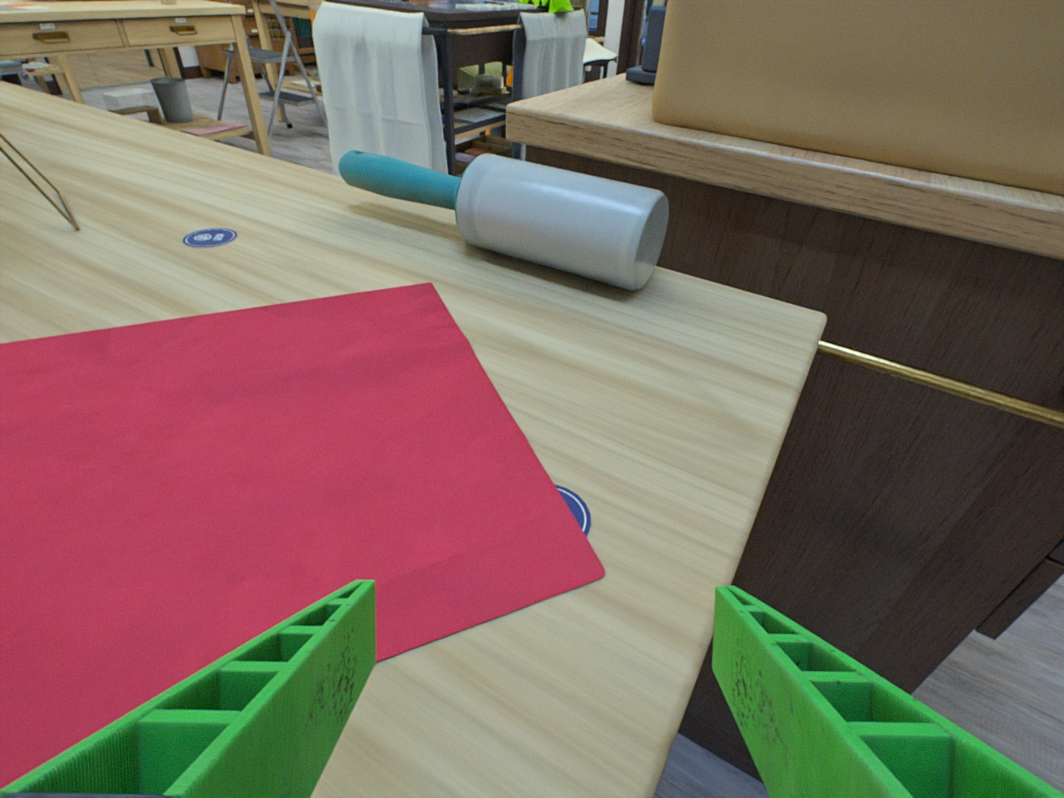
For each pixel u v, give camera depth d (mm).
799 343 303
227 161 494
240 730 68
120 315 287
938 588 548
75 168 458
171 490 198
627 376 270
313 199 432
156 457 210
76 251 341
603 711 148
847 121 413
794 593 646
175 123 3120
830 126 420
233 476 205
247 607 165
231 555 179
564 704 149
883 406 486
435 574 177
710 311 326
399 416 236
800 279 467
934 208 389
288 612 165
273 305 303
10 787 58
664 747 143
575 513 200
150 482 201
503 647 161
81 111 600
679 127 475
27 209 387
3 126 540
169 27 2546
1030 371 417
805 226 445
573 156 515
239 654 87
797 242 454
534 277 348
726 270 496
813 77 411
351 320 295
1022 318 403
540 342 289
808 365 288
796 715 81
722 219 475
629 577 181
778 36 410
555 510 200
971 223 382
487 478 211
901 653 611
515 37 2147
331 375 255
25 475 200
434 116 2019
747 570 666
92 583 168
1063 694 1020
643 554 189
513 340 289
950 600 548
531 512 198
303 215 406
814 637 96
